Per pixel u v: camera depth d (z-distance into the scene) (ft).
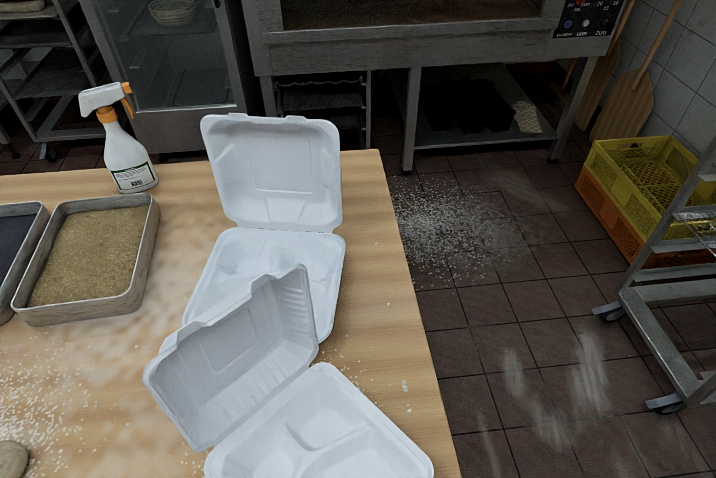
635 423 4.902
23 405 2.057
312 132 2.270
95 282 2.445
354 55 6.300
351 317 2.381
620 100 7.860
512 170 8.115
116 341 2.290
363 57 6.335
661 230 4.748
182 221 2.917
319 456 1.806
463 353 5.521
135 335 2.314
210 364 1.690
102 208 2.898
